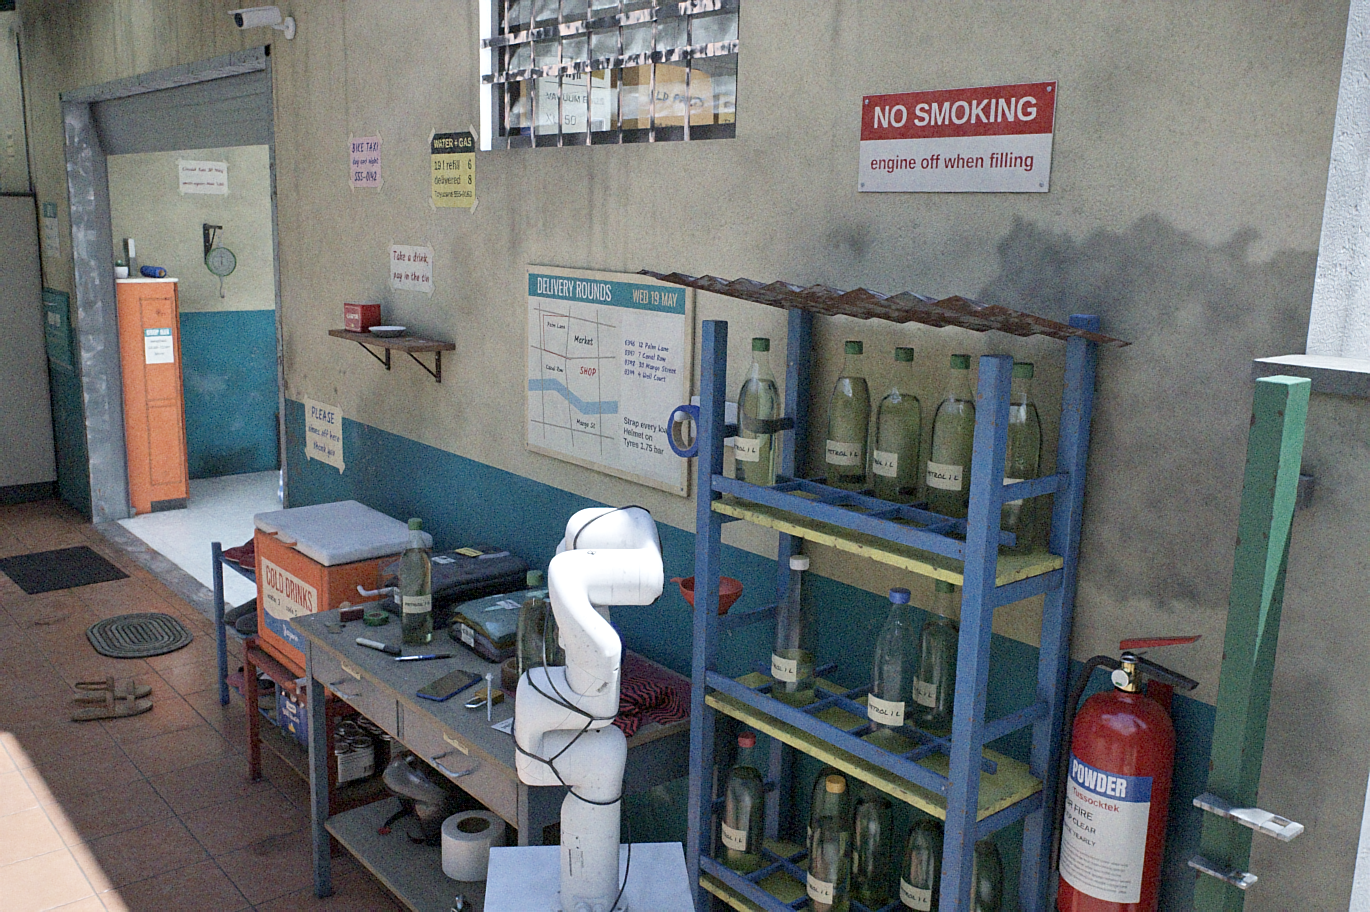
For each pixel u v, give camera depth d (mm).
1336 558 1508
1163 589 1821
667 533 2742
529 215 3038
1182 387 1764
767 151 2367
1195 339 1741
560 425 3009
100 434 6690
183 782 3774
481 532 3396
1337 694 1525
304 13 3925
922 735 2022
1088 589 1920
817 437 2345
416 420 3627
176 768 3866
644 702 2496
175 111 5451
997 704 2081
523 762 1838
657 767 2477
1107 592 1894
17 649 4849
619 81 2717
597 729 1876
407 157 3495
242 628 4145
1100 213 1834
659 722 2458
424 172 3427
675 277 2074
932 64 2043
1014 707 2055
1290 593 1557
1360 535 1483
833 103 2222
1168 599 1816
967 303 1642
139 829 3486
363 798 3405
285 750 3663
